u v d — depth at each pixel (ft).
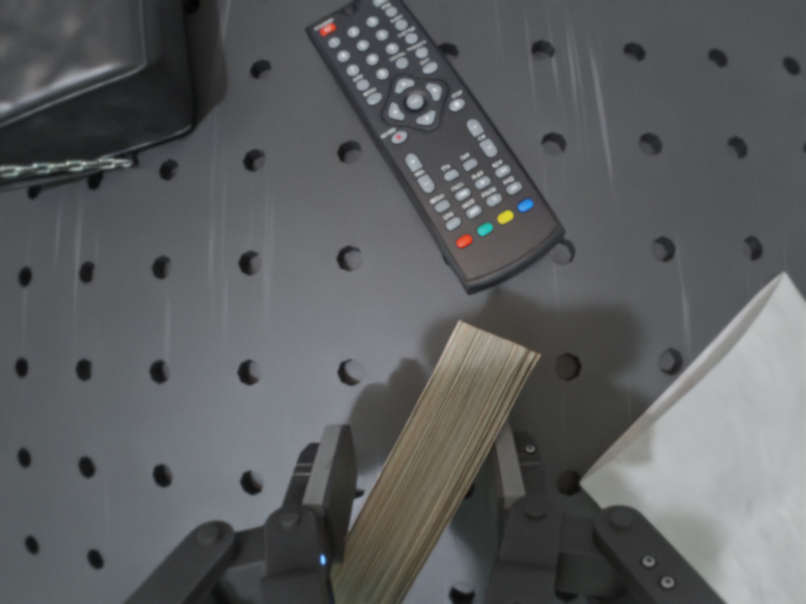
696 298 0.774
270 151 0.866
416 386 0.800
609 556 0.328
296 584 0.305
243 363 0.843
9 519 0.841
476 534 0.766
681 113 0.808
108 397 0.846
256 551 0.373
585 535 0.360
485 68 0.848
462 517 0.771
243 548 0.376
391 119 0.780
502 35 0.853
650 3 0.836
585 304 0.790
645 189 0.801
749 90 0.801
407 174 0.767
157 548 0.808
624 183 0.805
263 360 0.827
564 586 0.361
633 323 0.780
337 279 0.830
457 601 0.769
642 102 0.817
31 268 0.892
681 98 0.811
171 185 0.878
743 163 0.789
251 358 0.829
